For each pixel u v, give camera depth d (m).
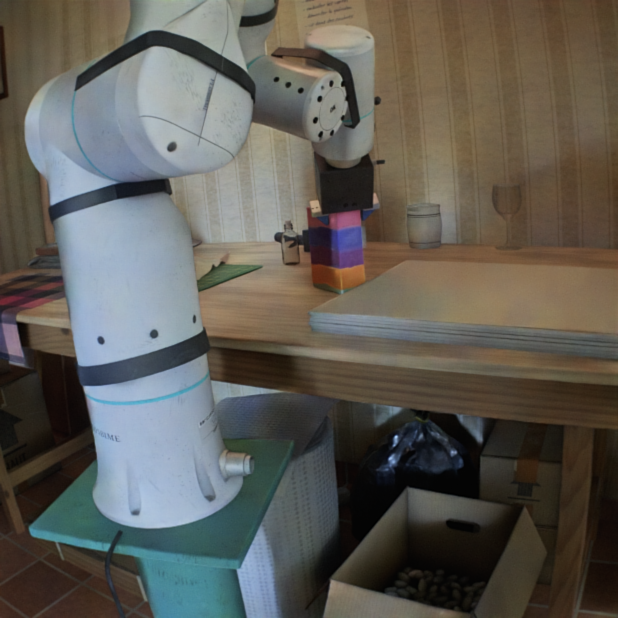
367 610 0.954
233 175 1.780
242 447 0.669
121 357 0.495
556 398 0.680
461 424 1.623
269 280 1.229
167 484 0.525
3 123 2.315
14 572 1.439
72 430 2.319
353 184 0.945
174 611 0.579
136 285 0.483
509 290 0.870
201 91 0.419
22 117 2.234
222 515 0.536
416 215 1.410
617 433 1.393
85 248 0.473
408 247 1.468
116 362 0.493
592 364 0.635
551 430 1.316
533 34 1.241
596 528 1.368
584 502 0.716
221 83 0.434
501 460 1.239
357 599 0.969
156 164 0.426
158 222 0.497
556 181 1.323
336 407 1.819
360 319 0.817
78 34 1.958
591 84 1.208
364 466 1.495
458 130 1.412
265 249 1.623
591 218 1.302
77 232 0.475
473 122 1.386
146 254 0.482
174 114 0.402
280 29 1.568
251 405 1.284
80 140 0.443
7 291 1.414
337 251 1.038
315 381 0.851
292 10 1.533
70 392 2.289
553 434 1.296
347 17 1.461
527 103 1.304
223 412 1.254
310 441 1.121
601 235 1.300
